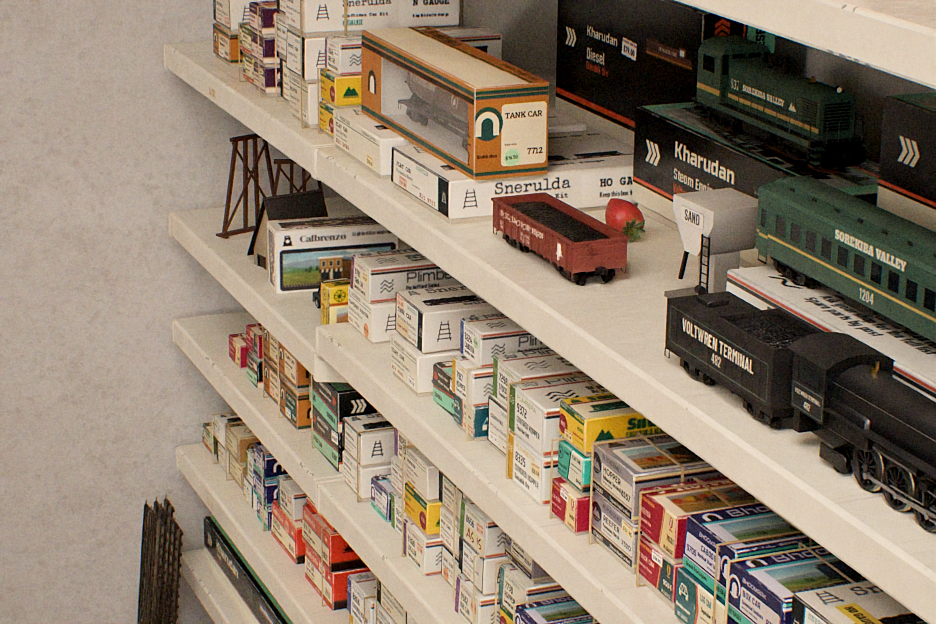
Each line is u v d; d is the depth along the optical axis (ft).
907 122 3.603
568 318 3.724
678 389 3.381
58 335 6.393
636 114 4.363
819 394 3.028
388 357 4.840
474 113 4.232
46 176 6.240
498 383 4.254
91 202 6.314
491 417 4.289
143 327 6.488
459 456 4.270
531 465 4.048
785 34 2.921
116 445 6.565
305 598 5.502
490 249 4.133
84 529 6.605
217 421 6.310
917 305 3.185
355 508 5.038
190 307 6.527
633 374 3.479
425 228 4.305
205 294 6.534
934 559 2.769
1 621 6.588
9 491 6.476
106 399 6.510
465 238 4.205
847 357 3.011
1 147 6.165
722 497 3.620
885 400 2.916
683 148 4.188
